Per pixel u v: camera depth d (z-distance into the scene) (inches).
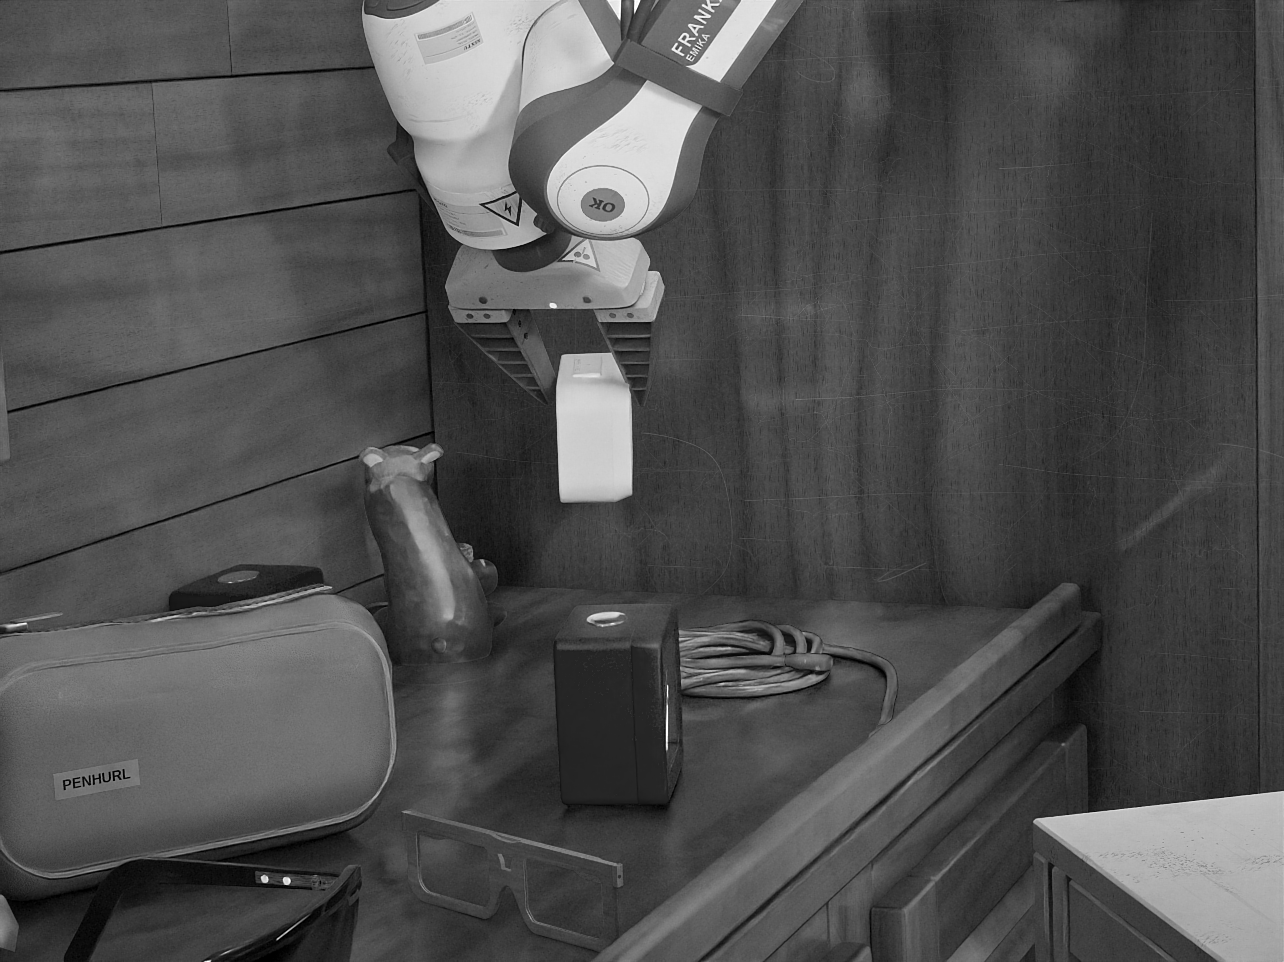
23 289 60.08
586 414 65.88
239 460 68.58
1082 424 70.62
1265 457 68.94
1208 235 68.52
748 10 53.66
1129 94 68.70
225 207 67.70
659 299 64.73
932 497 72.55
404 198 76.28
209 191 67.01
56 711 49.23
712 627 69.87
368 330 74.57
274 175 69.83
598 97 55.04
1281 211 67.75
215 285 67.33
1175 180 68.61
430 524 68.28
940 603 72.97
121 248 63.54
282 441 70.50
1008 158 70.19
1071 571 71.40
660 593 75.89
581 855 46.60
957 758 59.19
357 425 74.13
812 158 72.26
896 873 58.33
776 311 73.39
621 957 42.72
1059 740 68.73
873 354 72.52
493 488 77.65
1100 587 71.17
